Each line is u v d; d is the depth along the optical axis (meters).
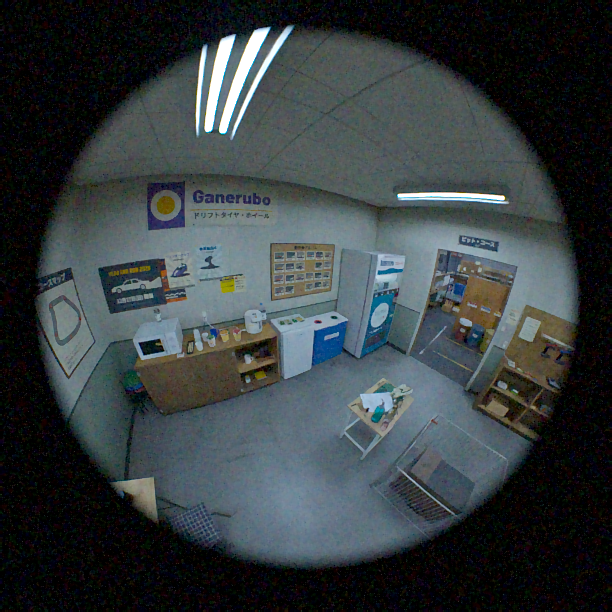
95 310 1.088
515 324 1.348
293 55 0.270
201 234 1.621
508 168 0.546
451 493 0.570
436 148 0.716
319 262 2.601
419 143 0.727
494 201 0.935
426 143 0.703
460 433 1.324
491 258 1.558
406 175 1.274
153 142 0.636
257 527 0.659
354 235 2.834
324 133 0.822
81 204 0.754
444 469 0.766
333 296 3.013
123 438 0.910
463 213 1.753
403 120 0.564
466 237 1.800
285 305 2.526
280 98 0.509
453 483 0.635
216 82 0.301
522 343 1.251
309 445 1.459
